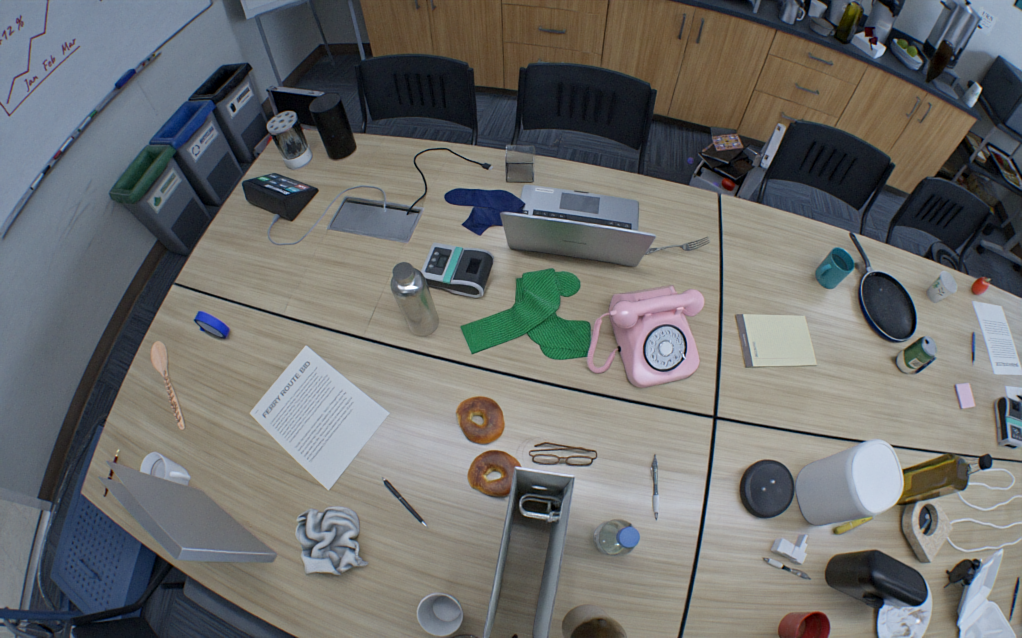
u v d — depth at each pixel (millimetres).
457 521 818
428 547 792
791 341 991
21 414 1215
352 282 1090
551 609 479
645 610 723
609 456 880
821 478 734
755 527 790
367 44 2907
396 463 874
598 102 1429
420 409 932
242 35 2167
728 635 682
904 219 1350
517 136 1541
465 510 829
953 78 1686
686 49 1984
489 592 749
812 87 1898
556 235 980
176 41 1707
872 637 626
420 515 823
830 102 1926
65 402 1492
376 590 744
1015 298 1055
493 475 865
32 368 1284
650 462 871
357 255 1130
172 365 972
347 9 2650
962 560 642
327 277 1098
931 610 614
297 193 1168
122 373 1723
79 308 1551
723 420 909
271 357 988
